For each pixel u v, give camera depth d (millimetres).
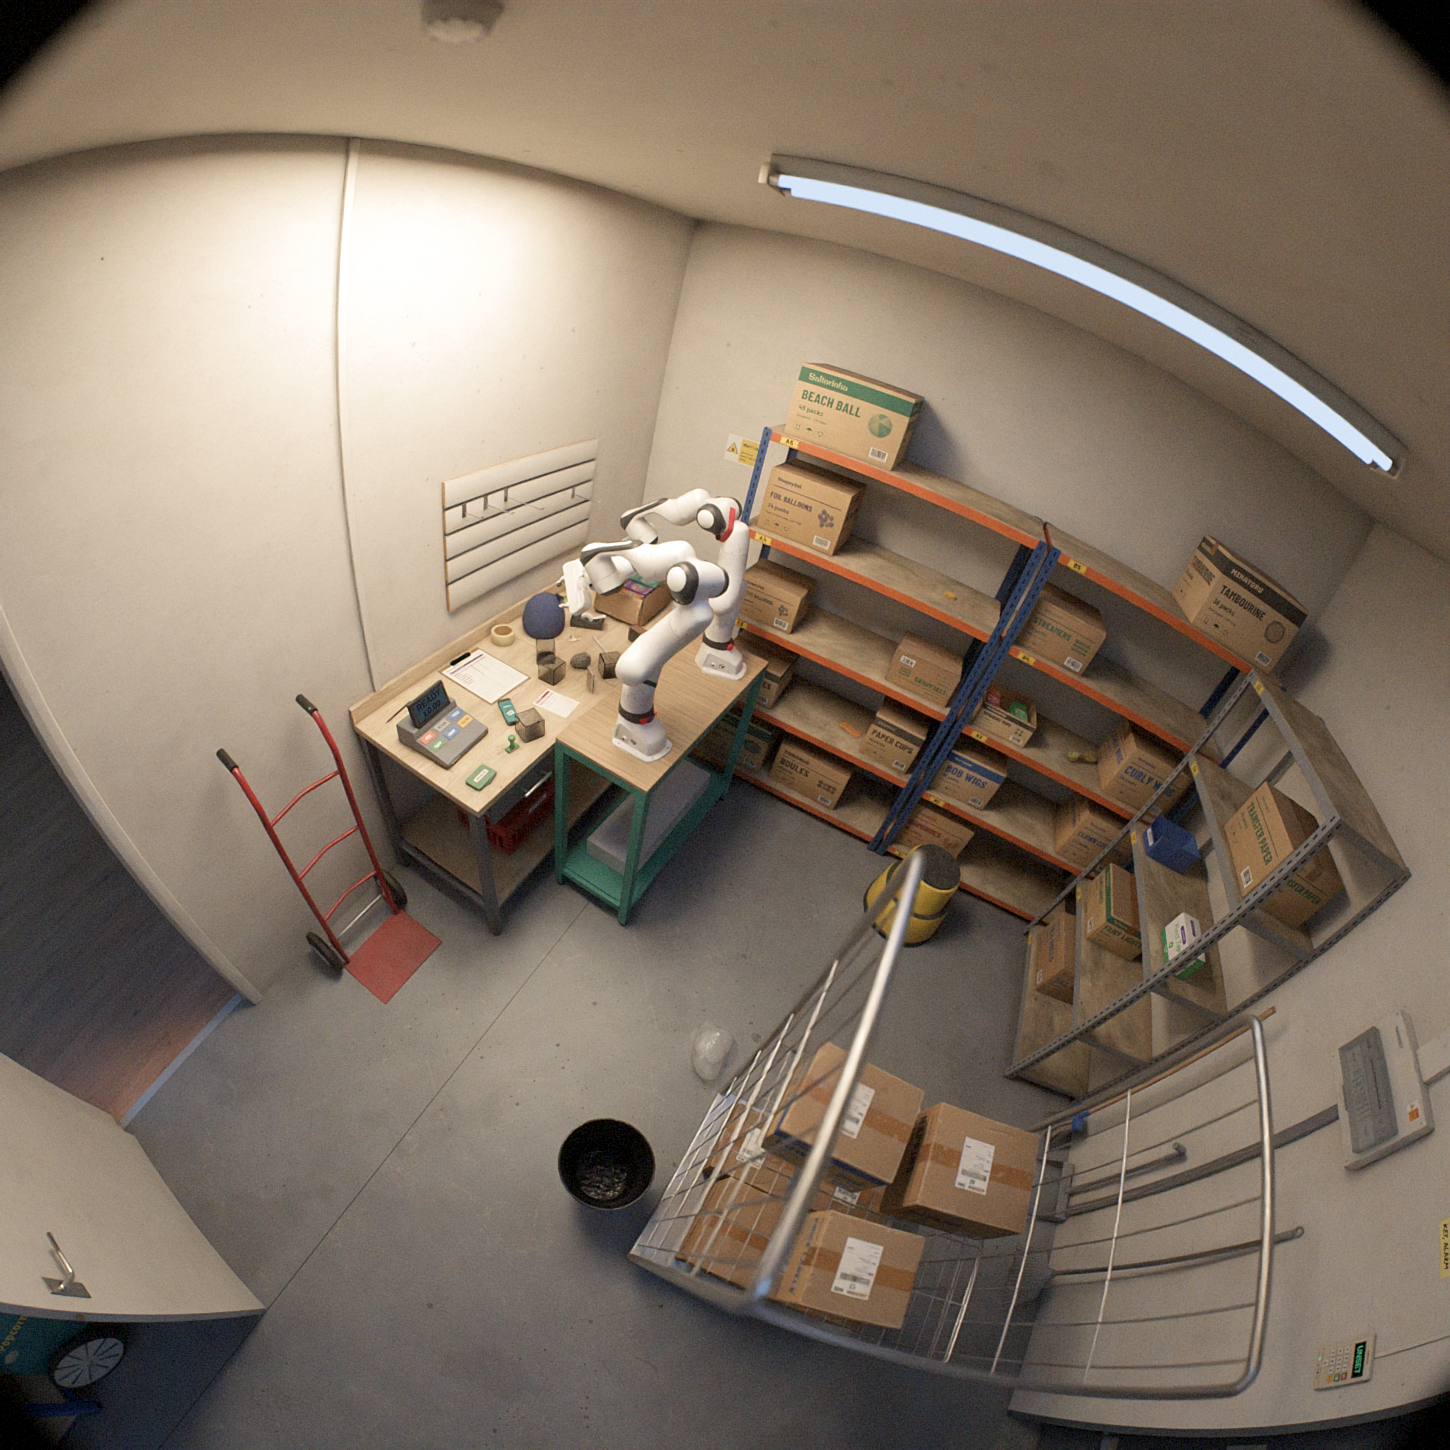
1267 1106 577
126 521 808
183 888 1303
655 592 2615
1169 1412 598
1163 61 173
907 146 636
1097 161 422
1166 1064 888
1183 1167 1305
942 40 291
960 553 2488
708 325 2353
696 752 3291
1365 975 982
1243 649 1727
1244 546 1818
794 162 864
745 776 3227
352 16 239
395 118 656
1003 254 1143
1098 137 362
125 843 1053
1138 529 2038
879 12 270
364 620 1675
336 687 1695
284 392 1041
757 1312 392
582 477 2418
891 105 494
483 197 1170
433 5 255
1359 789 1228
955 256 1407
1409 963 827
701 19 342
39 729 737
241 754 1404
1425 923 819
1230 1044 1441
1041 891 3013
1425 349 269
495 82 539
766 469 2669
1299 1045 1122
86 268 419
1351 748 1385
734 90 556
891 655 2763
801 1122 1069
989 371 1983
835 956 1114
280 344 954
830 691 3199
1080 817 2511
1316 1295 512
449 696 1919
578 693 2208
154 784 1123
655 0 302
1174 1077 1636
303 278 896
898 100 471
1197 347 1045
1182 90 196
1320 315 426
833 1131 529
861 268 1943
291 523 1265
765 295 2171
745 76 497
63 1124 758
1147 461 1870
